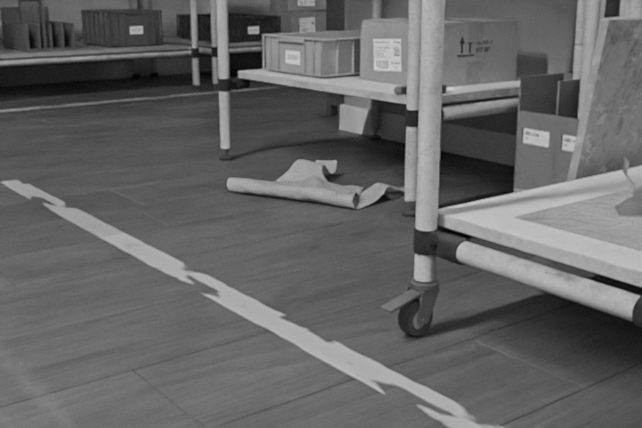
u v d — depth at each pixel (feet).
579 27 6.504
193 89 12.519
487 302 4.245
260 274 4.650
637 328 3.925
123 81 13.626
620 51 4.488
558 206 3.883
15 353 3.657
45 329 3.910
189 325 3.959
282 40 7.133
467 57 6.372
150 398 3.265
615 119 4.680
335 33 7.792
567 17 6.763
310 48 6.889
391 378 3.426
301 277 4.603
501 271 3.398
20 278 4.582
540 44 7.008
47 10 12.134
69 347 3.718
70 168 7.282
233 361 3.585
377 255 4.973
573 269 4.732
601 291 3.054
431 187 3.677
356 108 8.920
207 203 6.135
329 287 4.453
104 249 5.081
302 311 4.129
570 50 6.788
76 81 13.634
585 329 3.914
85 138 8.675
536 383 3.388
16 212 5.893
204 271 4.697
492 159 7.557
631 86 4.662
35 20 11.421
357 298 4.299
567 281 3.164
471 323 3.984
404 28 6.310
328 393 3.306
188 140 8.564
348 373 3.470
